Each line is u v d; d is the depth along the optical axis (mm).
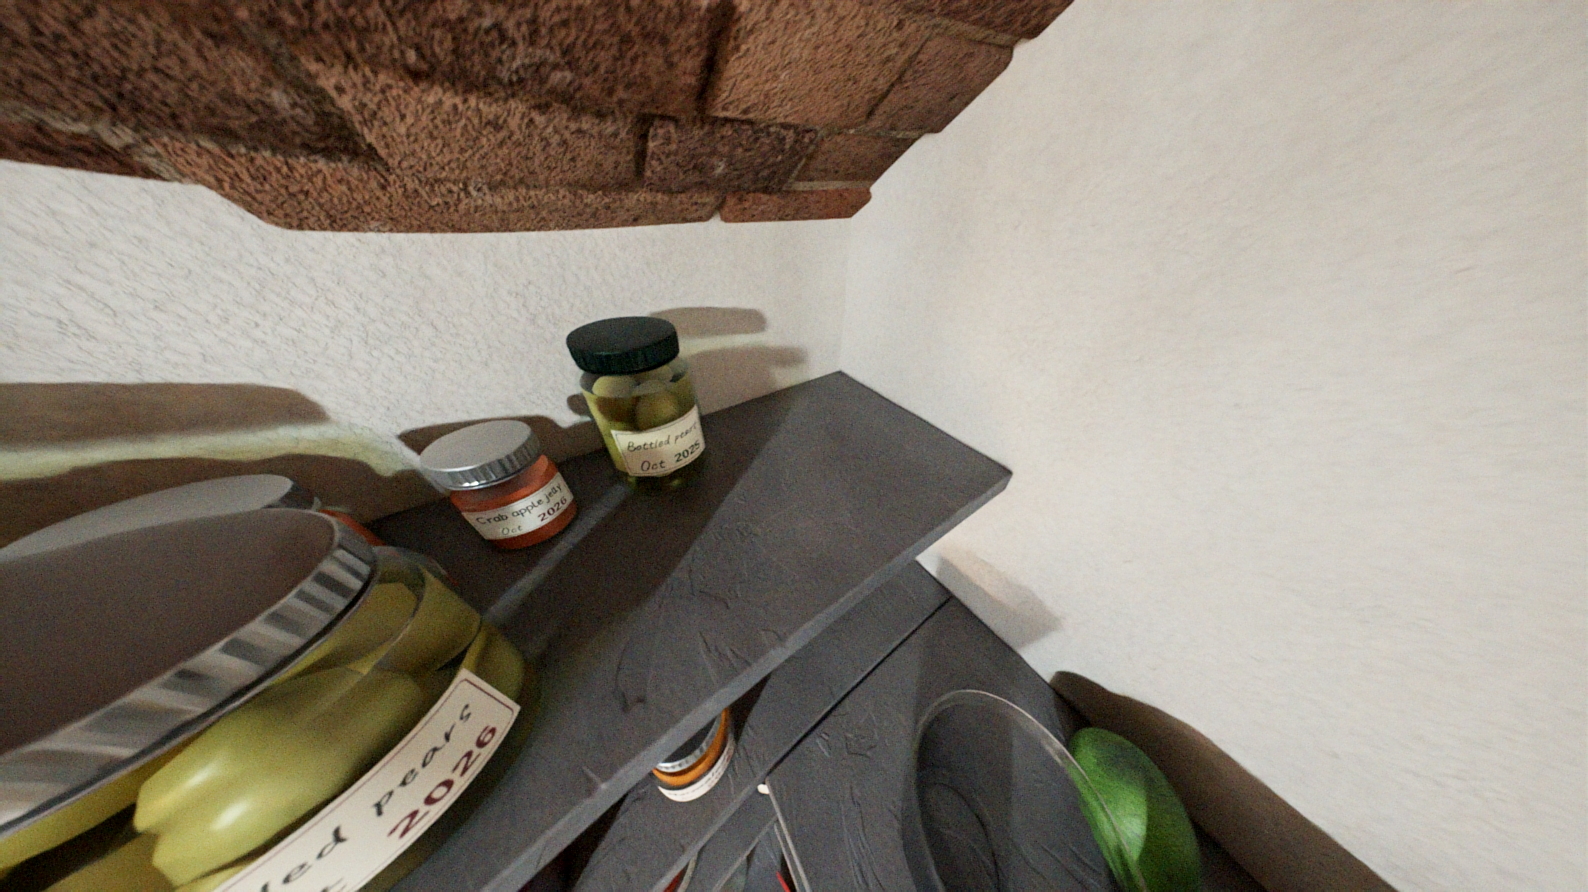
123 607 104
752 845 483
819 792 335
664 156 228
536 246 263
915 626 449
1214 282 213
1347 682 239
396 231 228
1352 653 232
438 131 181
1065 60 232
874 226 380
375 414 263
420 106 171
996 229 288
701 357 379
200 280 210
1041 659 406
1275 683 262
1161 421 249
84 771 91
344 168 198
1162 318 232
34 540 185
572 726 187
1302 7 180
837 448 368
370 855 134
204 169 183
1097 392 271
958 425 381
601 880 303
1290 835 295
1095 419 278
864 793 335
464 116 178
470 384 281
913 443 377
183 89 159
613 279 298
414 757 132
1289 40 183
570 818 166
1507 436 179
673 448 284
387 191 204
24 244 192
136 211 197
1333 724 251
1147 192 221
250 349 227
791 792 335
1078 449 295
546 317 286
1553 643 194
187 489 206
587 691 198
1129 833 289
